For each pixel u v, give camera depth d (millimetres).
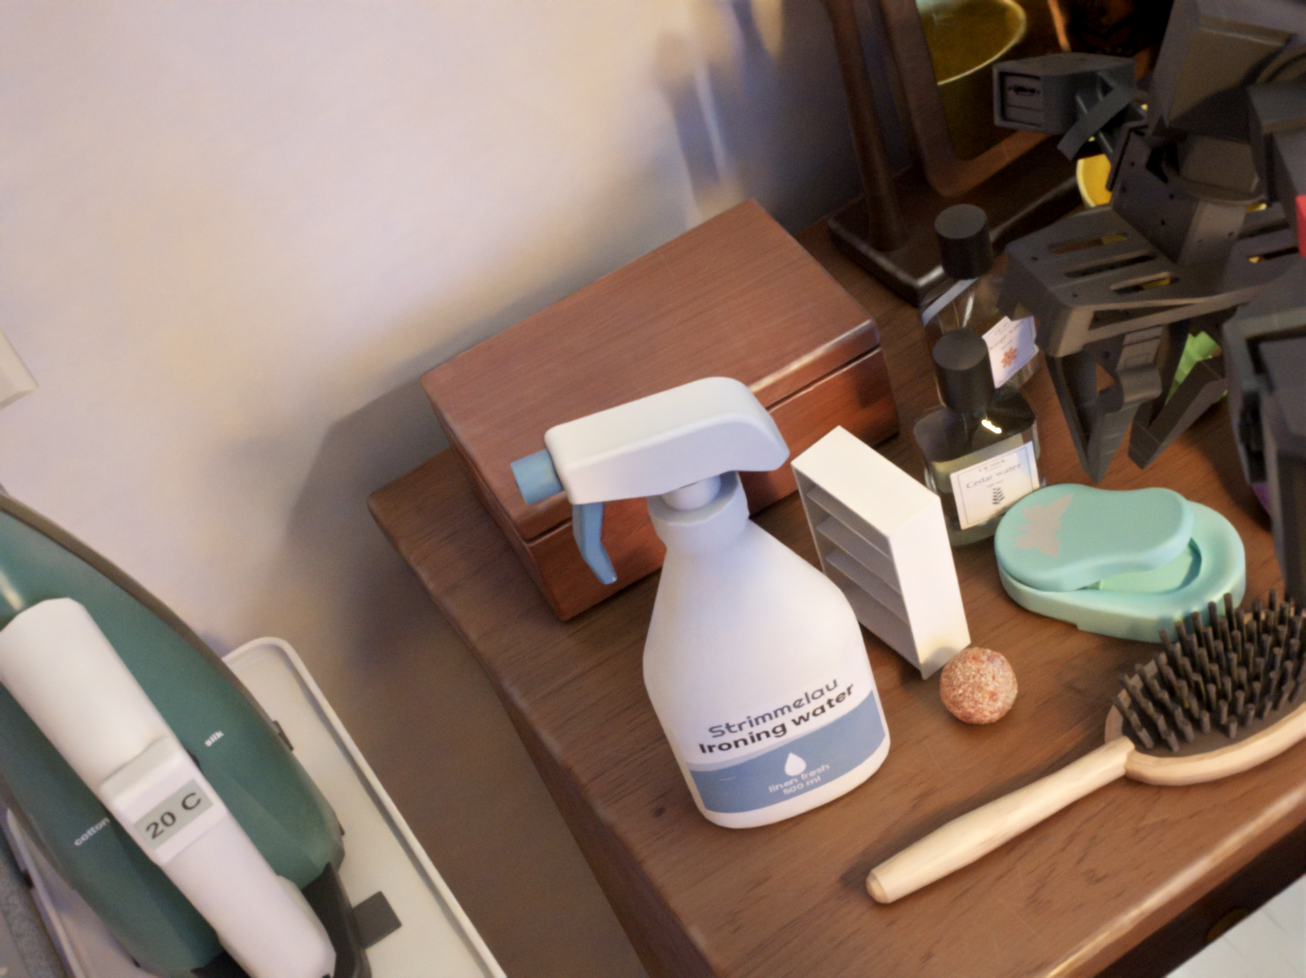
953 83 967
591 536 707
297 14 880
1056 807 798
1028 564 854
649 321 941
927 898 796
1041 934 773
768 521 948
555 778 1143
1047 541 857
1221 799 792
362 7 895
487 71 951
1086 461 825
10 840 1076
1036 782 803
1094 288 733
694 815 850
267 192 926
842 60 938
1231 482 895
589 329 947
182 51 861
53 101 843
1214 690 787
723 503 707
